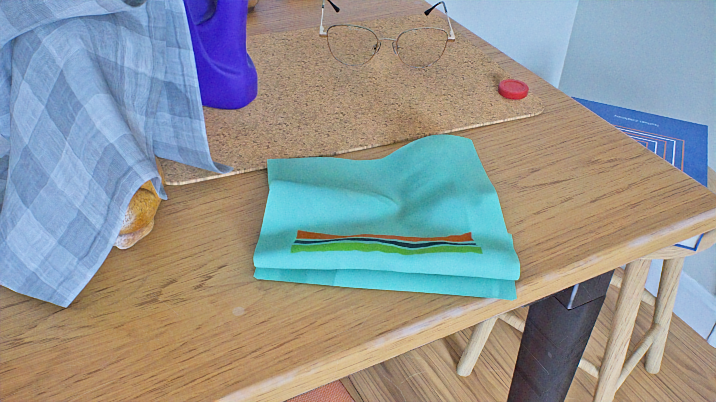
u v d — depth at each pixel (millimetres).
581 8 1502
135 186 389
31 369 410
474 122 646
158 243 502
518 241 518
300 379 418
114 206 402
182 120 520
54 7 400
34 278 435
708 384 1325
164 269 481
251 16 830
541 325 686
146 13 467
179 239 507
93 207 414
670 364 1361
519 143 626
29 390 398
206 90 637
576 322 662
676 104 1347
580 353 708
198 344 430
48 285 434
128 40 445
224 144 602
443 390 1293
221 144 602
